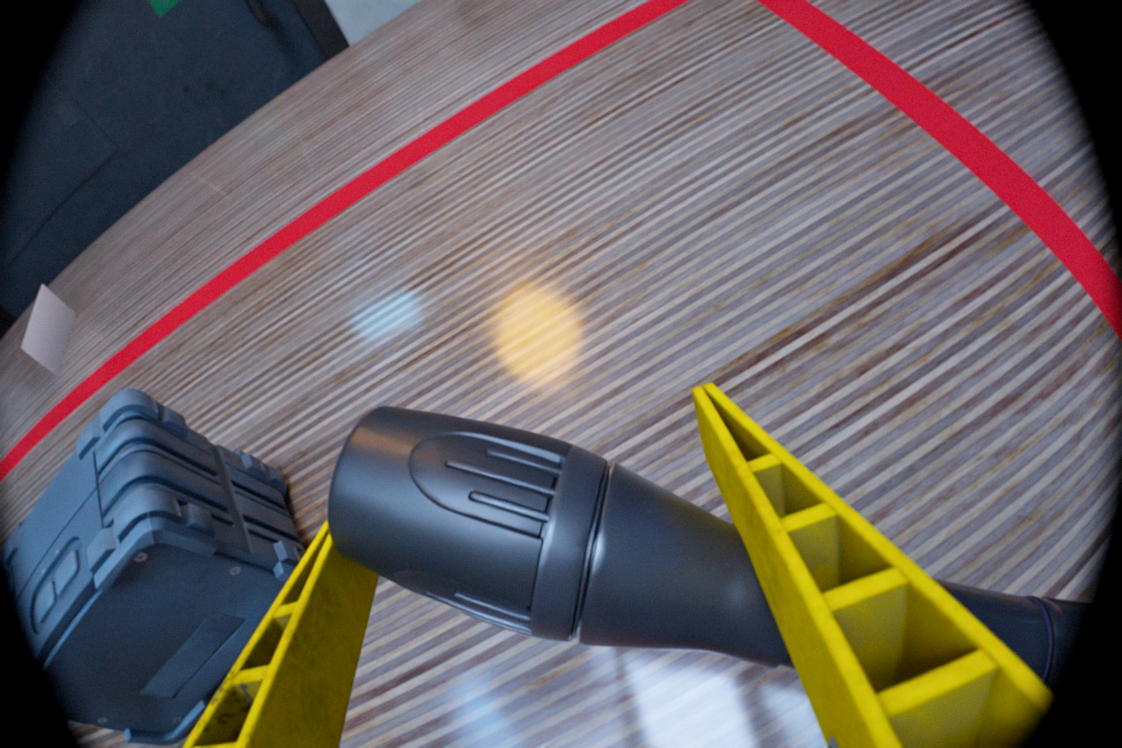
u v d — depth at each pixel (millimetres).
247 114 940
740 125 348
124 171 897
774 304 282
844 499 229
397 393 335
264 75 907
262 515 273
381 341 360
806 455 242
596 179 366
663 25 426
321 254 427
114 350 476
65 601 185
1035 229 251
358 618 97
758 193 318
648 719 214
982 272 252
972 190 274
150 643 222
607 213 349
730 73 375
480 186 402
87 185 876
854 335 260
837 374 255
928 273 262
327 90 563
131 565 195
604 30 448
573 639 238
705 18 414
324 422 343
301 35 889
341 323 381
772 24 387
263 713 67
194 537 208
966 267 256
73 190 865
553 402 297
